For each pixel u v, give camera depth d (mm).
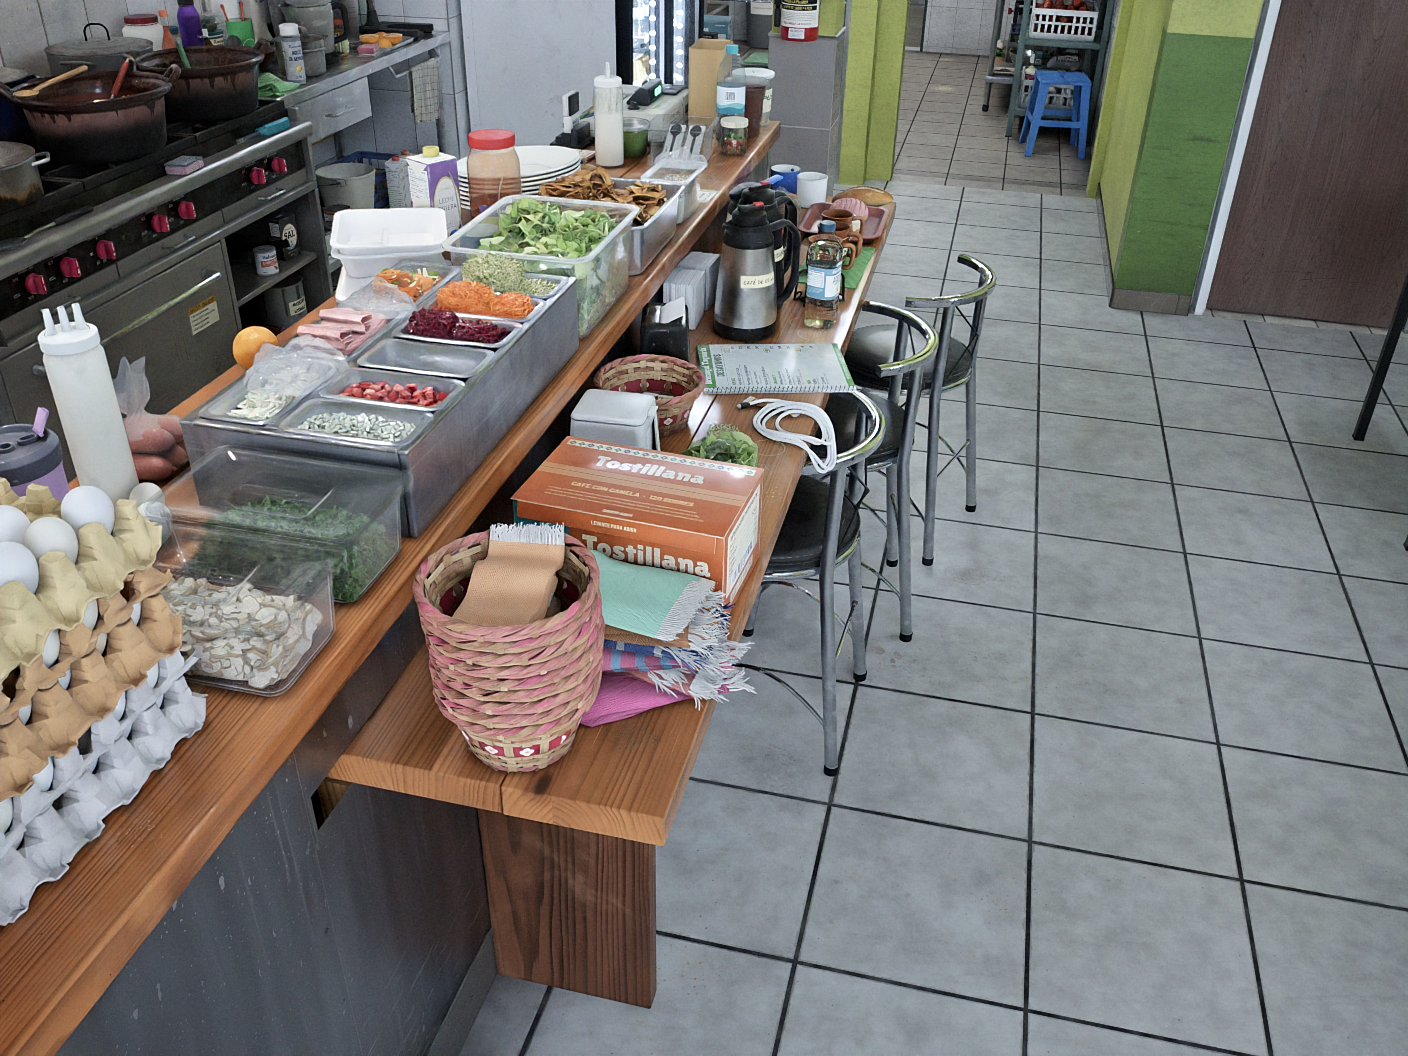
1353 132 4343
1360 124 4324
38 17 3546
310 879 1352
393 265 1962
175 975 1115
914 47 9699
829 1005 2023
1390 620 3000
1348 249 4556
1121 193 5003
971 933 2156
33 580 976
